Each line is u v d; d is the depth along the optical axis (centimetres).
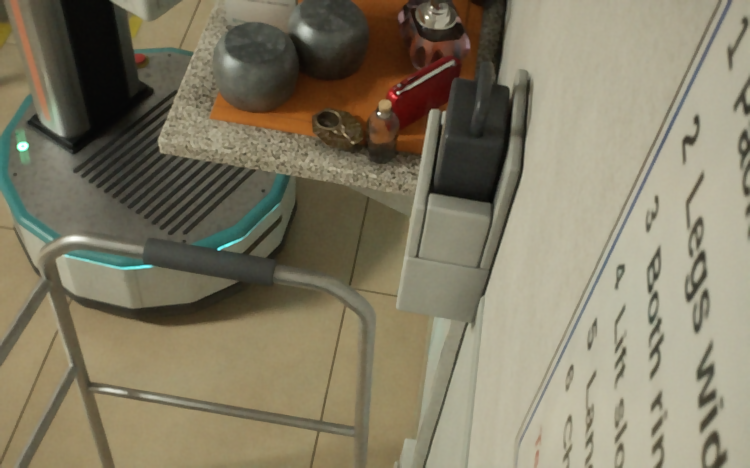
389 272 217.9
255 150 117.7
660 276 29.0
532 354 57.0
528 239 68.2
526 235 69.7
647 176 32.8
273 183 197.5
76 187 192.4
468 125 81.6
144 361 198.6
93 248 113.7
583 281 45.2
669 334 27.0
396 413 196.1
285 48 118.0
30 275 209.3
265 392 196.6
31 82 189.2
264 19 129.6
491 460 67.4
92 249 113.8
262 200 194.5
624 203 35.8
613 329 33.9
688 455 23.7
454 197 85.7
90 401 150.9
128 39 195.5
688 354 25.0
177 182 195.4
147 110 207.1
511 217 82.1
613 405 32.0
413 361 204.1
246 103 119.4
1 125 235.5
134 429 189.1
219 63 117.4
